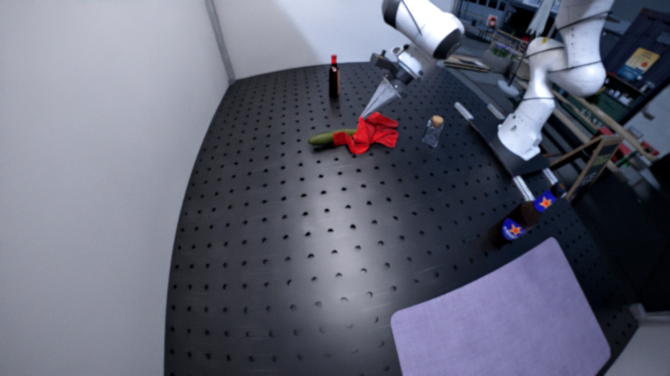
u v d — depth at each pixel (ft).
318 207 1.547
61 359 0.278
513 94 9.423
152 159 1.199
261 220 1.482
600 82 0.737
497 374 0.714
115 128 0.814
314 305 1.121
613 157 4.808
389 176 1.711
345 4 2.411
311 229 1.440
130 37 0.820
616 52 5.269
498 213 1.448
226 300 1.105
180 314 0.996
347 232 1.422
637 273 2.630
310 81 2.818
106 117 0.735
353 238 1.394
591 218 4.144
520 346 0.786
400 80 1.461
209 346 0.896
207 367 0.807
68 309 0.378
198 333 0.938
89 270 0.534
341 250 1.343
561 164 3.886
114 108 0.792
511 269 1.135
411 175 1.715
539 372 0.645
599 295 0.828
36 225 0.336
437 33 0.916
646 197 4.367
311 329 1.026
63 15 0.361
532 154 1.747
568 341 0.704
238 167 1.810
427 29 0.933
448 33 0.890
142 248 0.960
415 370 0.828
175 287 1.134
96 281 0.555
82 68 0.527
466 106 2.474
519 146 1.714
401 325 1.014
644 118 4.666
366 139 1.829
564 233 1.242
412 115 2.257
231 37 2.463
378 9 2.524
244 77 3.119
